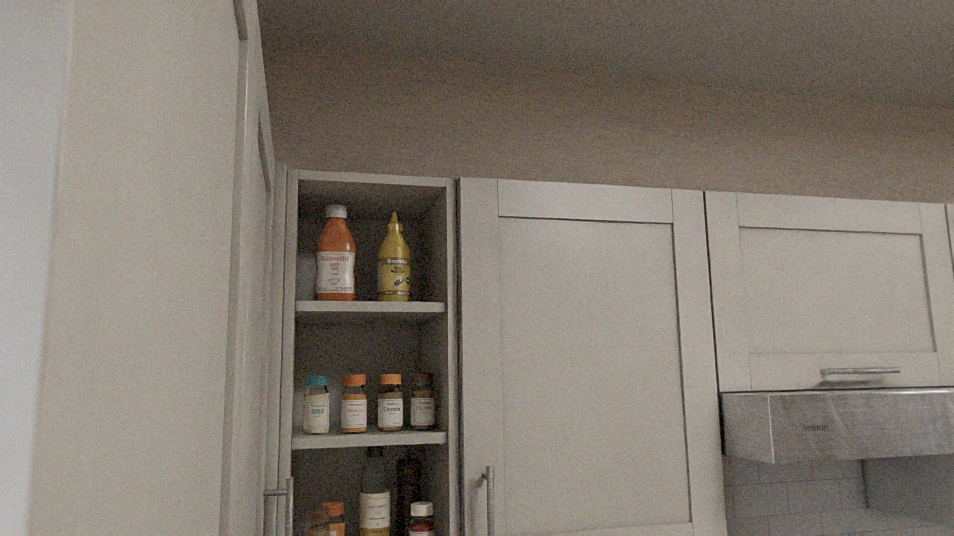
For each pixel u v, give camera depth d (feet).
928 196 6.307
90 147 0.527
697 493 4.129
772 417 3.820
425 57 5.279
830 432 3.898
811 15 4.756
